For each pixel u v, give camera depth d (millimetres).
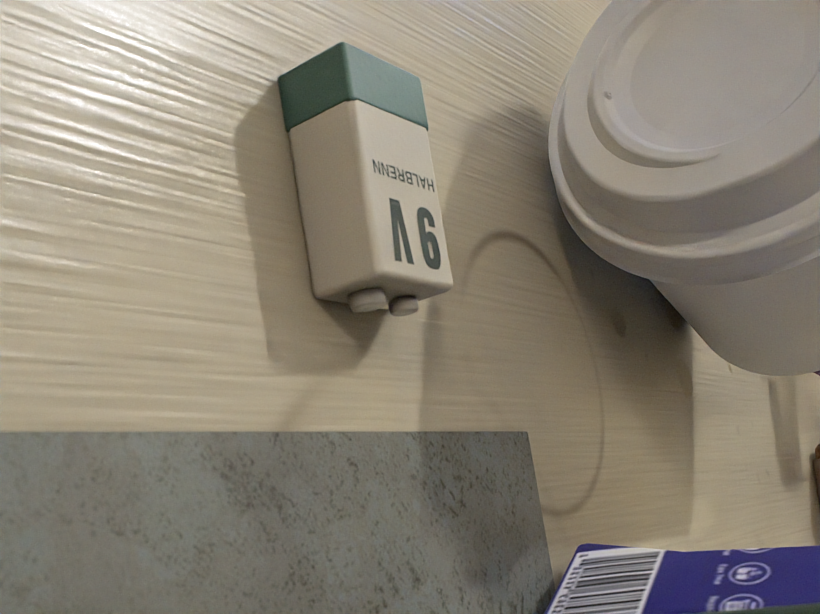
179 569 154
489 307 246
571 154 263
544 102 295
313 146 192
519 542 234
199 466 161
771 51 239
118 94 164
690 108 246
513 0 291
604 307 301
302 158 193
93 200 156
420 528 205
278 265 187
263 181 188
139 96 168
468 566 216
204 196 175
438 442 216
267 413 177
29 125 149
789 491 412
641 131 251
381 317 210
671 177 241
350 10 223
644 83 255
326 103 189
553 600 229
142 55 170
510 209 265
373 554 191
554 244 282
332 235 189
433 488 211
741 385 389
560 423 264
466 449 224
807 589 198
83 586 140
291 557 174
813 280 267
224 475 165
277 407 180
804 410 453
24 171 147
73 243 151
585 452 273
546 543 244
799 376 457
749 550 217
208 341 169
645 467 302
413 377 215
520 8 294
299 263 192
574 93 267
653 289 335
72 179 153
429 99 243
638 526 290
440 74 249
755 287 267
